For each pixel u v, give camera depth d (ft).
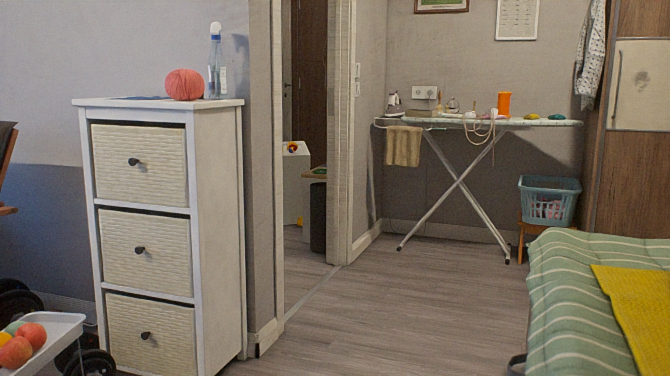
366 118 11.038
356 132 10.468
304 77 17.764
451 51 11.567
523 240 11.763
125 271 6.245
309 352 7.209
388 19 11.904
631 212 9.241
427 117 10.659
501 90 11.366
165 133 5.671
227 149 6.212
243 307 6.839
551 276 4.896
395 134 10.730
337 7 9.499
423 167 12.278
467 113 10.425
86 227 7.719
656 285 4.575
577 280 4.745
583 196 10.238
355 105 10.269
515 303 8.834
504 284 9.640
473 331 7.847
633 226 9.273
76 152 7.509
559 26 10.747
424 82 11.897
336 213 10.287
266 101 6.783
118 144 5.921
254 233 6.765
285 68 17.500
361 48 10.336
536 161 11.397
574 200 9.968
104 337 6.555
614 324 3.961
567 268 4.979
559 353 3.450
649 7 8.571
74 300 8.071
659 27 8.576
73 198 7.697
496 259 10.960
